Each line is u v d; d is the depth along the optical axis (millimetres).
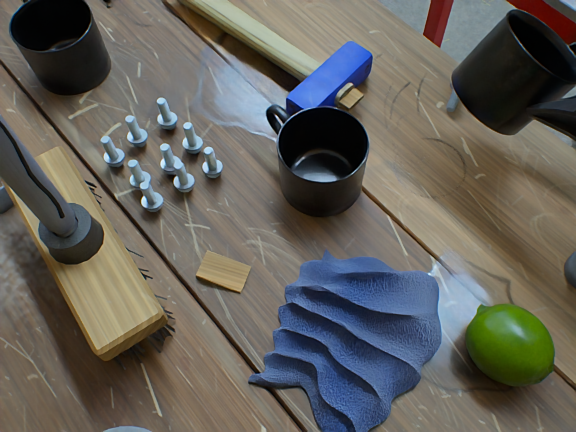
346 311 523
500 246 565
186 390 510
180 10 720
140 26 710
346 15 709
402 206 587
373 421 488
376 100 649
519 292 543
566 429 488
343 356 503
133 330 459
